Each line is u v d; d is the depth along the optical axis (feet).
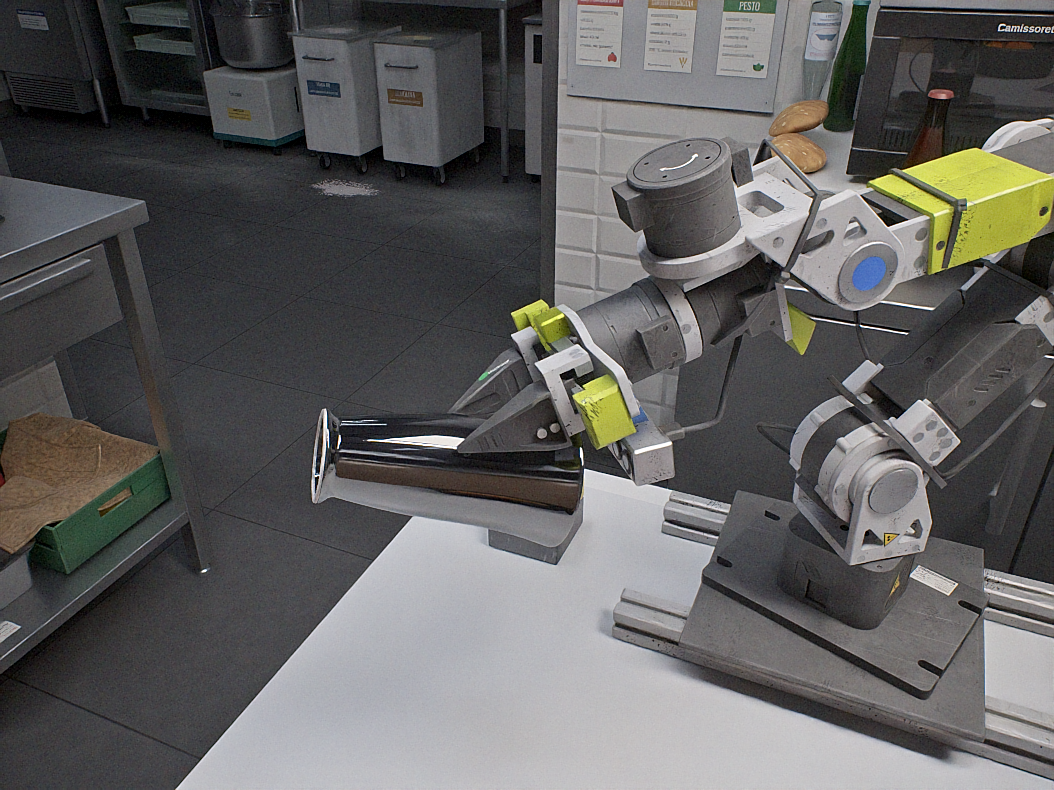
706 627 2.223
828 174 4.843
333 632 2.378
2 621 5.636
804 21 5.916
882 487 1.976
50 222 5.160
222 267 12.233
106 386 9.455
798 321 1.760
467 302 11.225
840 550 2.114
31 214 5.276
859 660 2.106
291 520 7.502
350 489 1.652
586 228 7.276
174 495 6.529
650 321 1.672
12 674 6.121
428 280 11.827
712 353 4.685
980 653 2.153
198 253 12.674
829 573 2.166
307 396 9.254
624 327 1.671
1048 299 1.877
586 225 7.263
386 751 2.061
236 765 2.035
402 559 2.624
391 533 7.346
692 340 1.690
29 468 6.598
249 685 6.005
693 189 1.534
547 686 2.217
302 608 6.615
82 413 8.262
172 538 7.317
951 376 1.938
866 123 4.503
